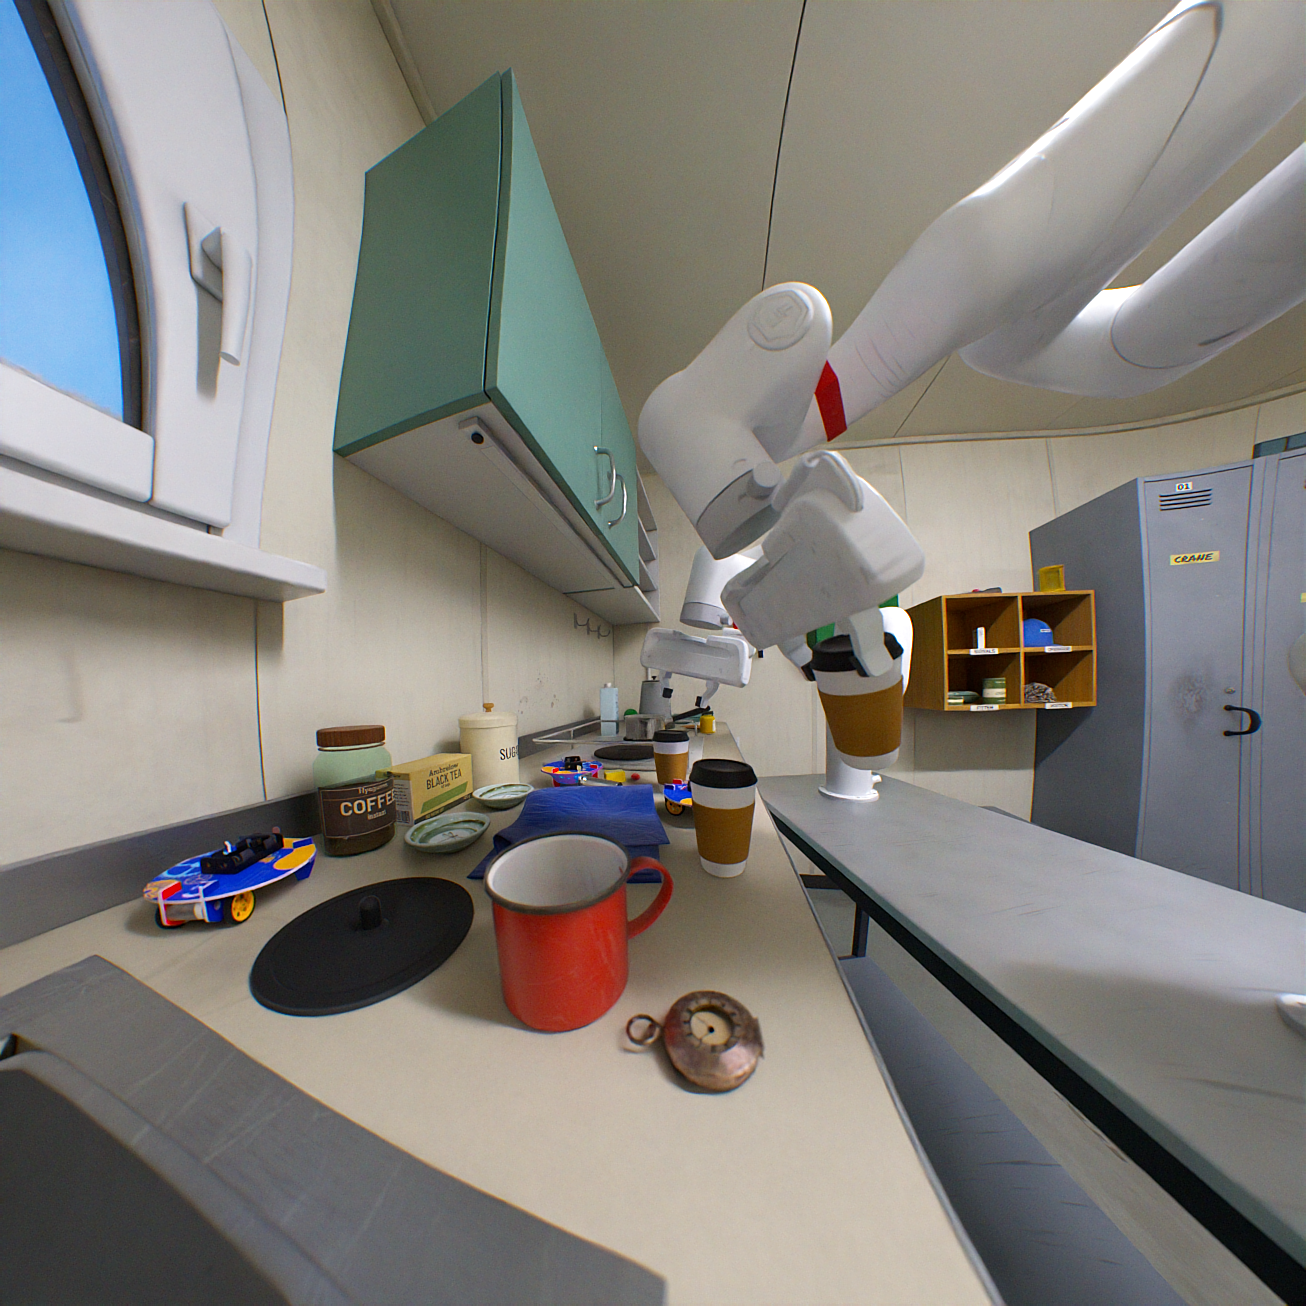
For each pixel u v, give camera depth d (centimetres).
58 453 18.8
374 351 38.9
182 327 23.6
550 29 44.3
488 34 44.6
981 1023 77.3
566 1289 7.0
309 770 38.9
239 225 26.8
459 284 35.4
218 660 29.8
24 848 18.5
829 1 44.0
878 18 45.2
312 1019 14.5
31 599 18.9
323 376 38.3
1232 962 21.0
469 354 34.9
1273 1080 15.5
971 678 135.7
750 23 44.5
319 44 36.1
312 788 39.1
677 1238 7.8
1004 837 44.9
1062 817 116.5
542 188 41.4
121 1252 9.2
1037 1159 36.0
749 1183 8.9
